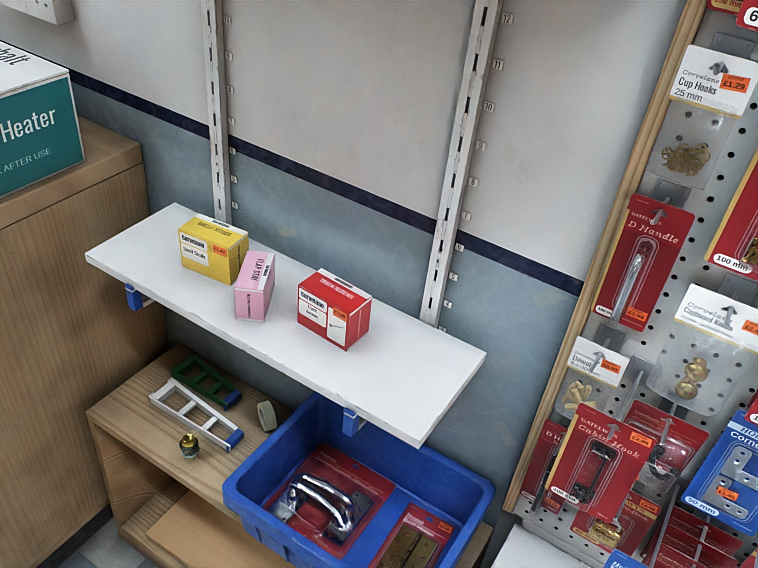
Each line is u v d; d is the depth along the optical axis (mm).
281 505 1148
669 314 767
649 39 655
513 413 1009
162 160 1165
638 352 815
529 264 862
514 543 1072
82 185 1098
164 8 985
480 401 1034
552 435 915
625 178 713
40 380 1192
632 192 716
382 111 867
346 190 969
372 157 913
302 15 861
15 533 1296
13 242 1030
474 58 747
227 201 1109
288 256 1110
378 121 878
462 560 1116
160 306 1395
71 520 1428
